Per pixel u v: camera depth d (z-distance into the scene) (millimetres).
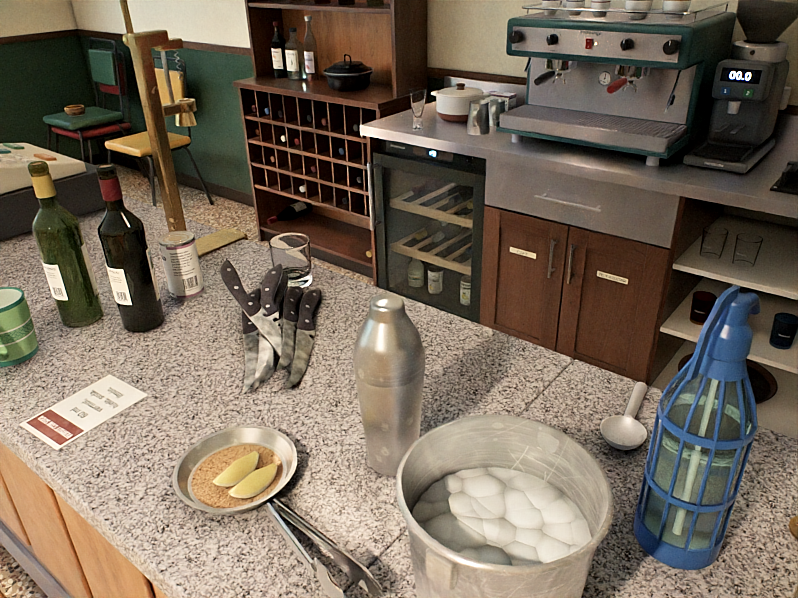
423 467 673
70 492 845
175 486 817
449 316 1208
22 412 991
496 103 2580
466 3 2857
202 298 1296
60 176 1649
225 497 821
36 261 1471
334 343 1137
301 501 817
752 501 799
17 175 1570
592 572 716
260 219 3855
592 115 2303
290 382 1017
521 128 2320
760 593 689
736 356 609
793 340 2138
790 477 832
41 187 1099
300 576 721
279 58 3448
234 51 3933
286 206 3988
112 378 1061
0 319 1057
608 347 2380
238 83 3444
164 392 1025
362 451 894
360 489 833
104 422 965
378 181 2807
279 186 3614
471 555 597
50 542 1499
